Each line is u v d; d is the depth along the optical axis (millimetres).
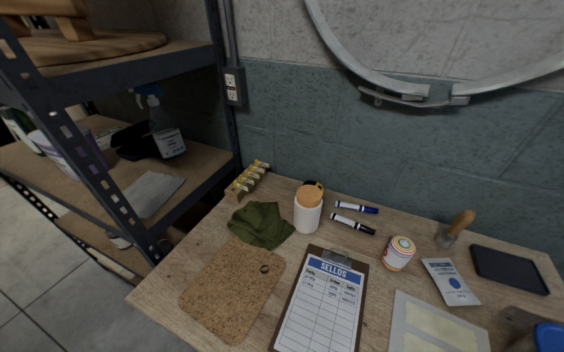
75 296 1274
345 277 496
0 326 1155
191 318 436
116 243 908
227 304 453
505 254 537
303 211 537
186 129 907
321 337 407
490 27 379
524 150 461
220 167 752
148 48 471
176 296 468
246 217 613
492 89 395
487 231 606
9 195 1936
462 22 389
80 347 1086
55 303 1244
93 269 1403
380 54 469
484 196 553
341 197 708
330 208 670
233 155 796
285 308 447
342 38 481
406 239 488
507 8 358
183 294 468
